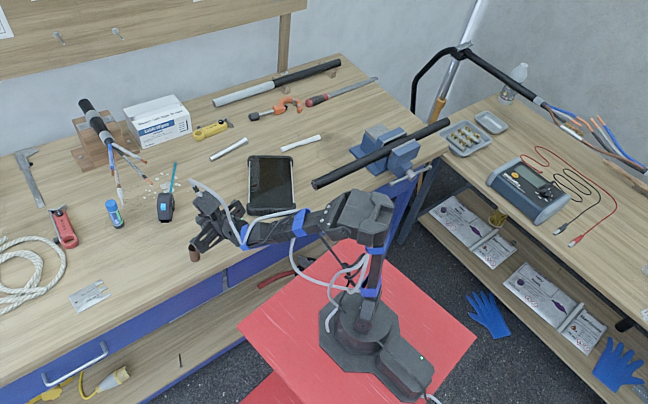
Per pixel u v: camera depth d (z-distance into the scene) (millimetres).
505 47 2330
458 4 2260
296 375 1002
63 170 1283
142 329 1196
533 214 1580
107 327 1035
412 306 1150
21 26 1080
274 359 1019
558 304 1972
